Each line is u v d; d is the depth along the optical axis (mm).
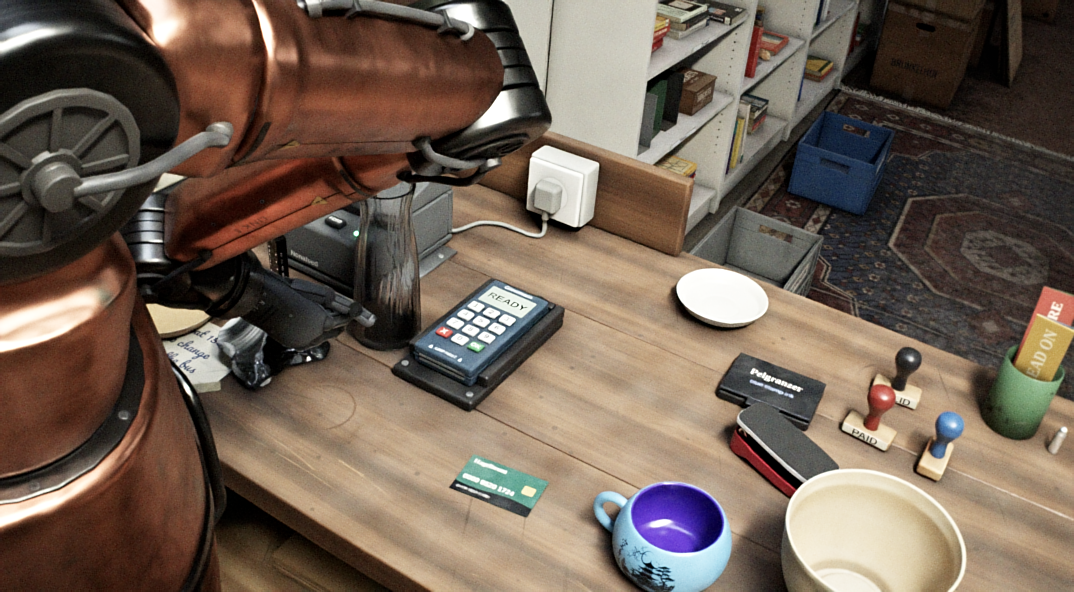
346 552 871
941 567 785
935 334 2788
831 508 850
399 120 464
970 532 913
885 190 3581
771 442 947
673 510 893
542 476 947
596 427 1013
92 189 290
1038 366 986
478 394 1024
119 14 285
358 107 424
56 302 335
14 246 293
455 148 545
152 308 1120
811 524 848
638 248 1326
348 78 408
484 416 1015
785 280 2925
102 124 287
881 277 3039
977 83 4776
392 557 846
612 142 2452
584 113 2457
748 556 875
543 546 871
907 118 4237
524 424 1009
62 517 377
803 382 1072
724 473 967
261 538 1349
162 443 460
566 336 1144
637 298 1223
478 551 860
